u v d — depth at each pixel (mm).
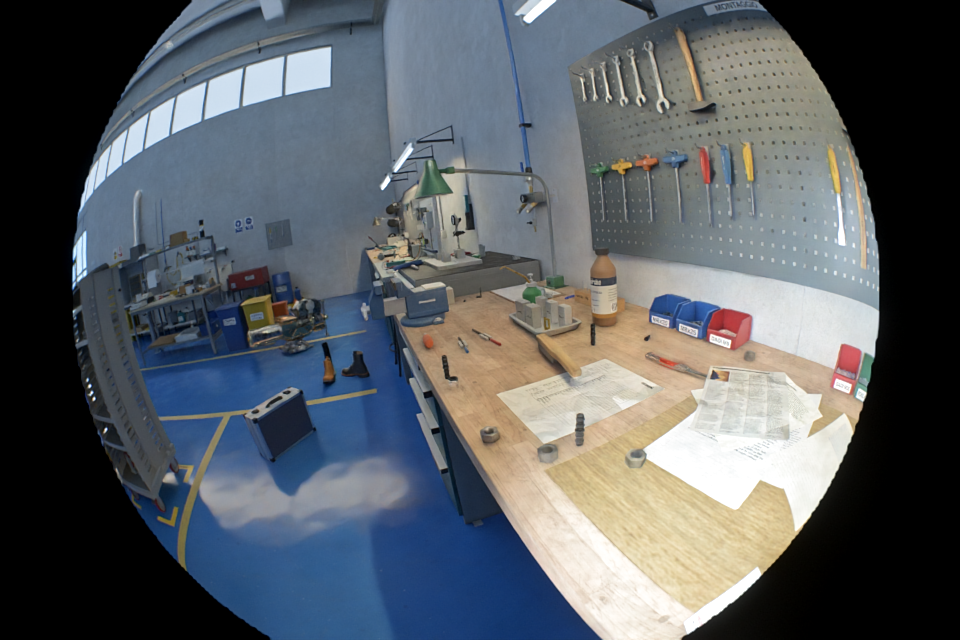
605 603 220
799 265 556
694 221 896
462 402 724
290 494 1472
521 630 697
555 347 857
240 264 6168
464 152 2719
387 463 1800
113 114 3025
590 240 1456
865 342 299
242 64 5213
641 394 639
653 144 974
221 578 661
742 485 310
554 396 698
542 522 375
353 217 6868
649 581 230
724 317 817
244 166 5839
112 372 921
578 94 1256
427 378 897
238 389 2802
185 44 4118
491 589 927
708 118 731
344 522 1312
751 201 677
